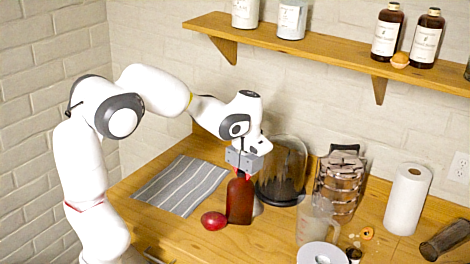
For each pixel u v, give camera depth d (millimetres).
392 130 1619
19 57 1796
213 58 1907
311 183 1812
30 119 1928
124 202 1648
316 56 1415
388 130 1627
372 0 1483
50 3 1845
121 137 1017
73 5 1950
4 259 2028
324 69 1664
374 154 1693
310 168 1845
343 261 1316
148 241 1608
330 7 1560
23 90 1856
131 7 2032
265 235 1535
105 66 2213
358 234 1564
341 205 1533
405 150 1624
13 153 1904
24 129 1917
